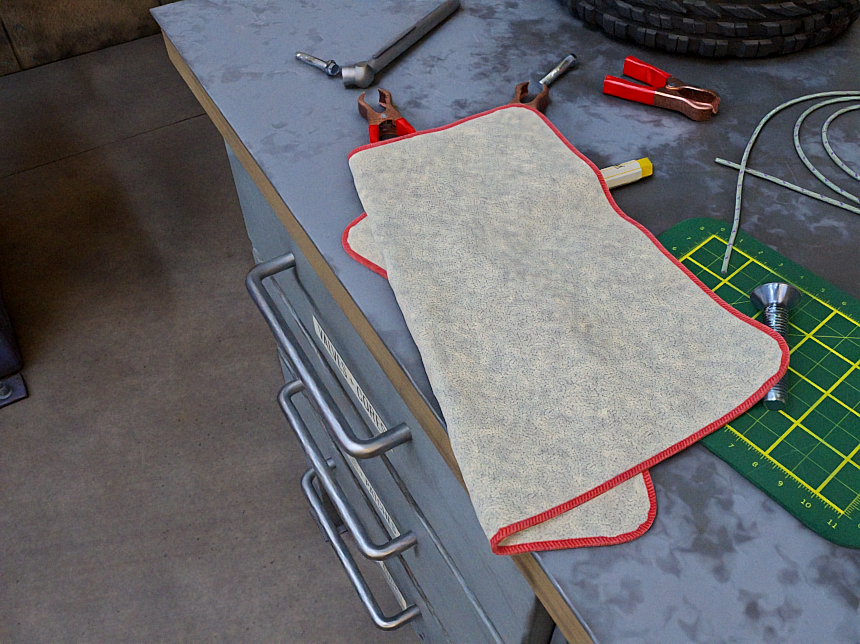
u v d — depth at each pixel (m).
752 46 0.550
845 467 0.348
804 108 0.532
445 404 0.365
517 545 0.328
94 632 1.159
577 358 0.380
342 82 0.559
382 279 0.431
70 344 1.520
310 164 0.498
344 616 1.171
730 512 0.338
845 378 0.380
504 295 0.407
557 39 0.593
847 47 0.581
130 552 1.241
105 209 1.778
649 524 0.332
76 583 1.209
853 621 0.307
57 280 1.634
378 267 0.434
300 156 0.504
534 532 0.330
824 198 0.467
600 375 0.374
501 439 0.357
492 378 0.380
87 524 1.273
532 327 0.393
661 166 0.493
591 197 0.462
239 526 1.267
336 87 0.555
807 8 0.539
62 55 2.183
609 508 0.337
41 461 1.351
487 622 0.518
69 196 1.810
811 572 0.320
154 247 1.695
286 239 0.592
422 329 0.393
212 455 1.354
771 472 0.347
